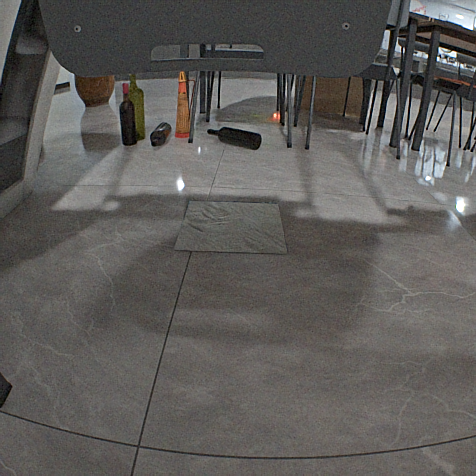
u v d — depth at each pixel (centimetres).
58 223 78.9
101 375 41.9
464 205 100.9
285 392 41.6
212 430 36.4
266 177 109.7
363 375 43.8
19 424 32.8
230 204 90.1
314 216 86.4
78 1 24.4
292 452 34.0
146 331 50.1
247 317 54.0
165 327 51.1
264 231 78.1
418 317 54.0
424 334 50.4
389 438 34.7
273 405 39.8
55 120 216.7
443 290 60.6
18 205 88.2
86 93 253.4
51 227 77.0
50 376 40.4
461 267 67.9
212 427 36.7
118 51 28.8
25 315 50.1
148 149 136.6
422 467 30.6
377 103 361.9
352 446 34.3
